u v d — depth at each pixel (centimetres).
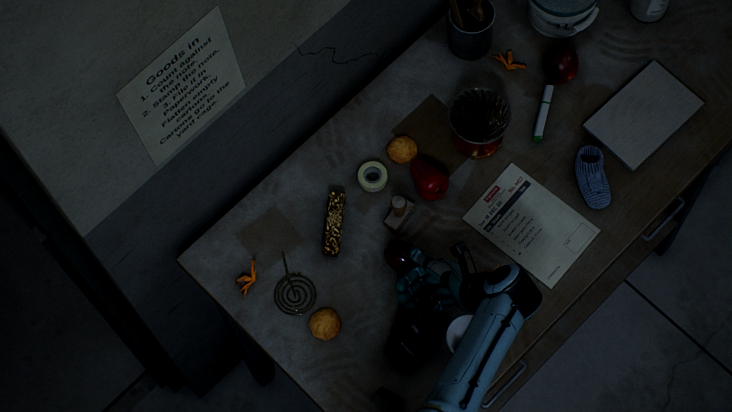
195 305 256.5
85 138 177.1
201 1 175.3
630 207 226.4
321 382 216.2
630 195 227.3
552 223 225.6
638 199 227.0
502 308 188.5
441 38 241.3
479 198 228.2
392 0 225.4
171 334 257.5
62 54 158.5
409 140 231.8
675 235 304.3
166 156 199.9
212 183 220.9
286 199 229.7
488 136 227.5
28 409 304.2
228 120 208.3
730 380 300.2
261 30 195.0
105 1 157.6
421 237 225.8
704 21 240.5
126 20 164.2
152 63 176.6
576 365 303.1
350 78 235.7
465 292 200.4
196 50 183.6
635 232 224.5
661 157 230.0
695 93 234.7
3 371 308.1
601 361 303.2
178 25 175.1
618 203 226.8
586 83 236.4
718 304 307.6
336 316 219.7
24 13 146.8
